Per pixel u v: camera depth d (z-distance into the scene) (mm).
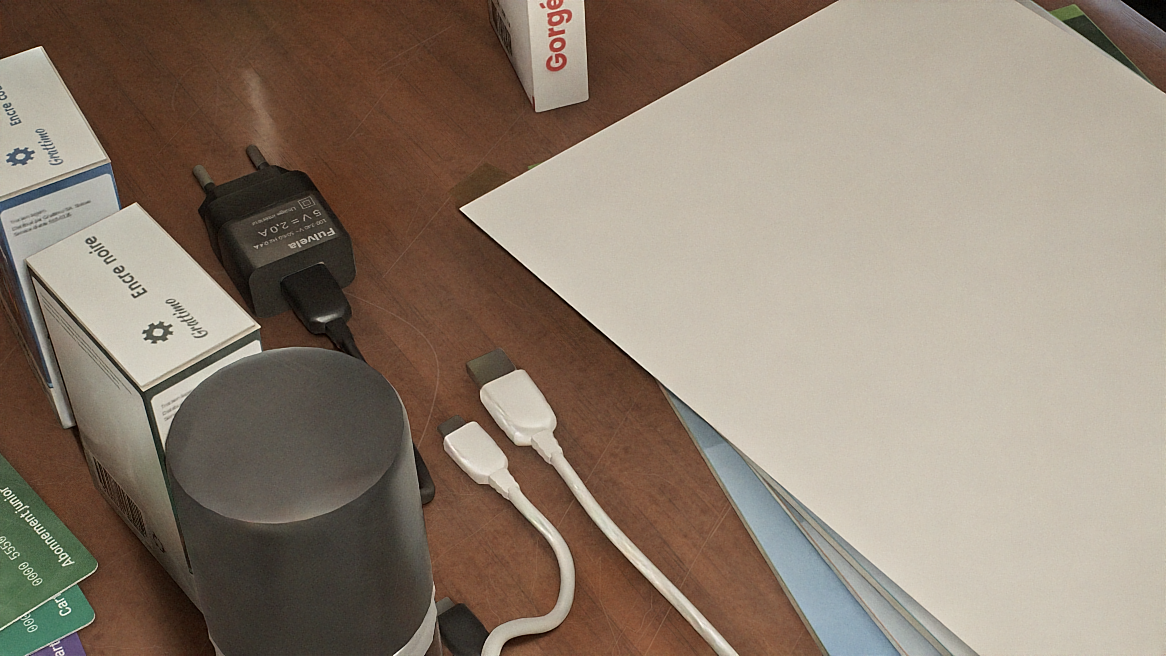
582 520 608
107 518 616
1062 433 605
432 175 716
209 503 368
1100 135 694
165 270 553
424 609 405
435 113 738
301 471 372
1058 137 695
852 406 615
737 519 606
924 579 570
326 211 671
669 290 652
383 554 381
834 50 731
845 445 605
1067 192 676
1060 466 596
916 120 703
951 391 618
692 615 575
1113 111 703
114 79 759
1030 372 622
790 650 574
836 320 640
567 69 727
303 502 367
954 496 590
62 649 583
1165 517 582
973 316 639
